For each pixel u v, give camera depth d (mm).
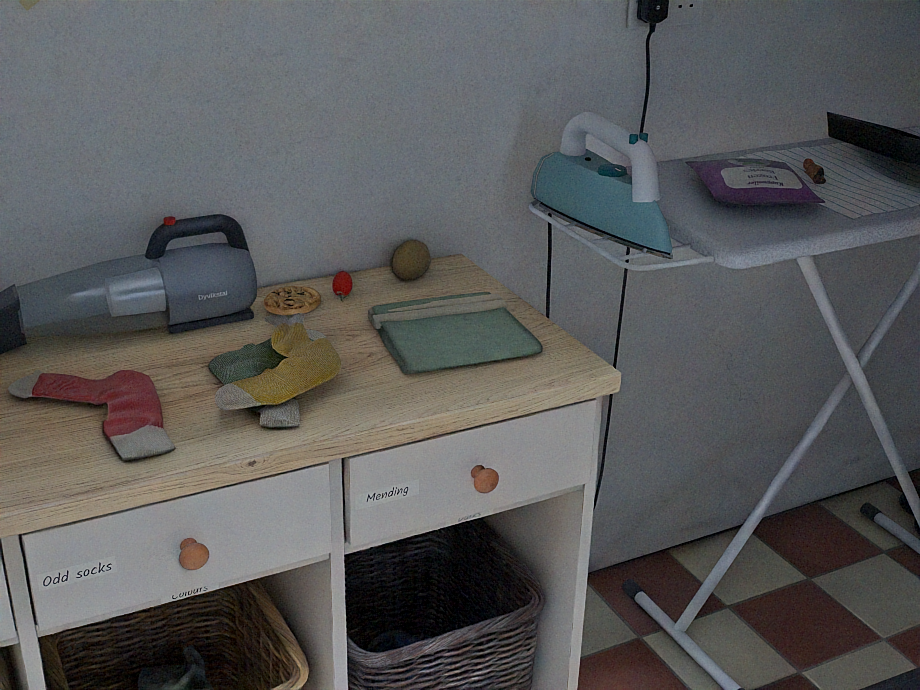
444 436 1451
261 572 1430
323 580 1511
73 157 1566
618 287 2093
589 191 1652
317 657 1607
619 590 2314
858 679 2096
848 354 1972
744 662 2132
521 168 1898
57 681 1542
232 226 1608
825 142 2026
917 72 2216
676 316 2186
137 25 1535
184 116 1613
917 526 2493
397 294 1748
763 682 2085
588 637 2186
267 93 1653
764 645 2175
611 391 1542
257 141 1675
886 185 1818
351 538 1449
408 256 1755
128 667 1857
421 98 1766
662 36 1918
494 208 1905
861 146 1832
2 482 1273
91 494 1258
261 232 1735
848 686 2079
